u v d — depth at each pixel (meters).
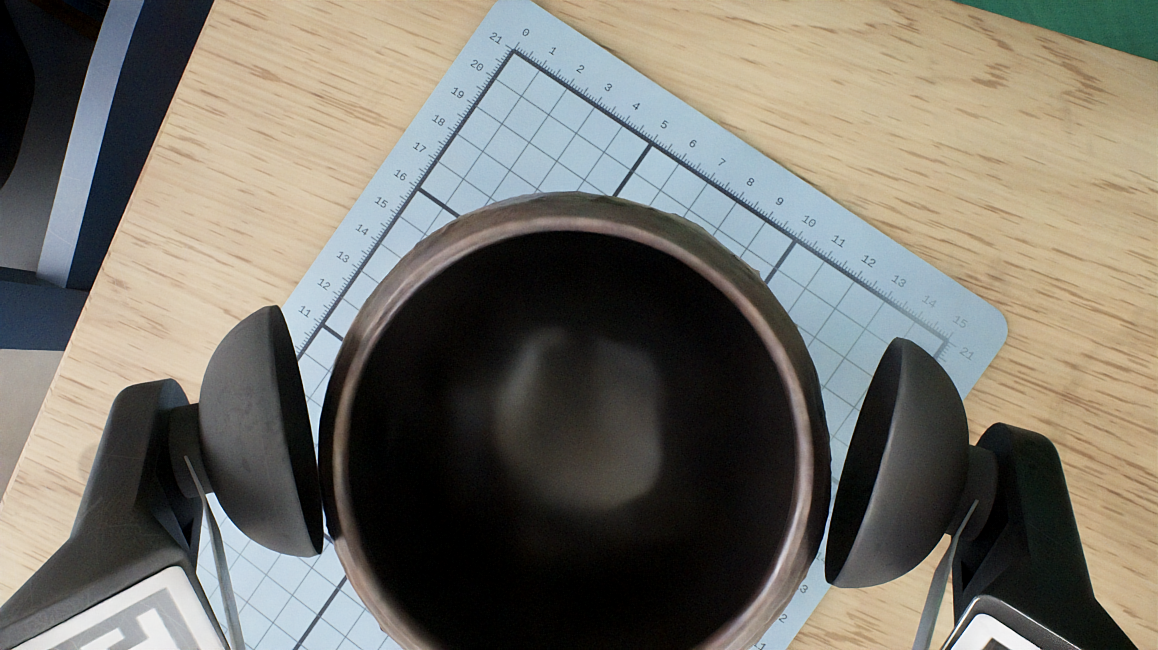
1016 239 0.179
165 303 0.196
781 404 0.122
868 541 0.083
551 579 0.143
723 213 0.182
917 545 0.084
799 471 0.095
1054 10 0.171
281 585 0.187
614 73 0.186
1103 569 0.174
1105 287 0.176
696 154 0.183
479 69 0.189
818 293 0.179
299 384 0.119
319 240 0.193
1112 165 0.177
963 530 0.091
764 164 0.182
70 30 0.539
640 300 0.152
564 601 0.137
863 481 0.115
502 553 0.146
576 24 0.190
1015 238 0.179
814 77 0.184
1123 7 0.162
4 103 0.423
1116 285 0.176
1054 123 0.179
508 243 0.128
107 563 0.067
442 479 0.148
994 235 0.179
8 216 0.467
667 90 0.187
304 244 0.193
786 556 0.094
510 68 0.188
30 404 0.983
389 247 0.188
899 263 0.178
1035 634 0.066
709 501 0.144
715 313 0.137
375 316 0.100
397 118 0.193
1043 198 0.178
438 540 0.136
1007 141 0.180
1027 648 0.066
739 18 0.186
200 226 0.196
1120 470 0.174
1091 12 0.167
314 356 0.189
